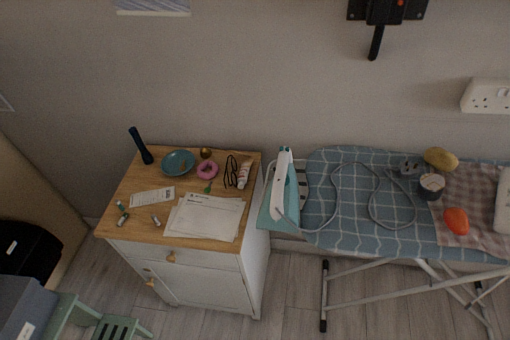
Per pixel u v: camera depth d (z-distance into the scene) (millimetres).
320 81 905
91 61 986
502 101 813
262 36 830
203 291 1309
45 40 954
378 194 897
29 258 1363
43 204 1589
